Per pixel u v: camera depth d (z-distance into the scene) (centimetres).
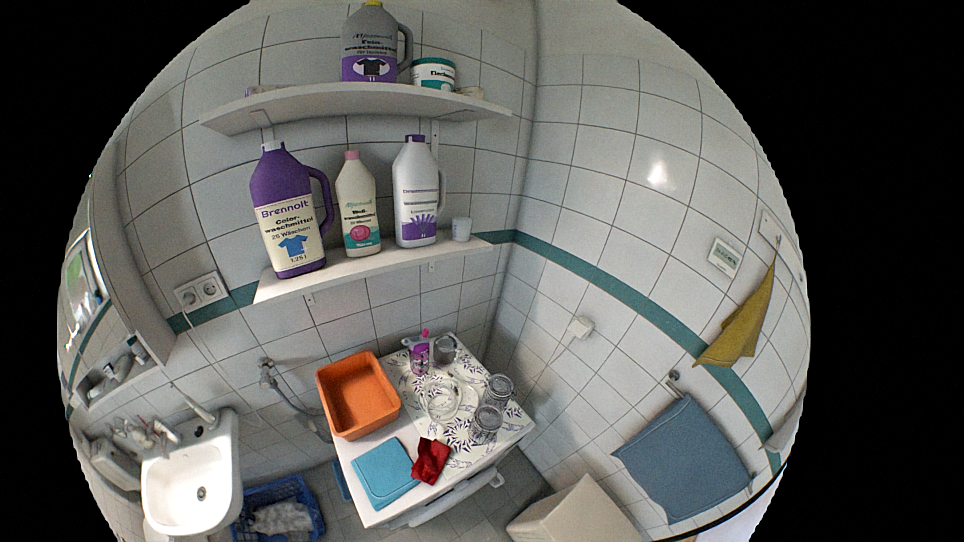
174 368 43.4
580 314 73.2
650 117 24.7
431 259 51.7
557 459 104.5
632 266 50.6
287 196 32.5
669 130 22.3
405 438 61.5
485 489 116.4
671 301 42.4
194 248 34.0
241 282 46.3
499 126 53.8
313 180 42.4
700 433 31.6
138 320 24.5
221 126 17.7
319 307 64.1
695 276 33.8
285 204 33.2
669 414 41.3
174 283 34.1
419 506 53.2
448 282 86.3
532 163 66.0
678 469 37.3
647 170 34.7
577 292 71.5
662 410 49.9
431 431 63.4
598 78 28.6
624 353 60.9
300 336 66.1
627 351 59.5
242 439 75.8
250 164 31.9
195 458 49.9
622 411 65.1
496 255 90.7
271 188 29.9
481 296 102.6
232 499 40.1
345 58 20.5
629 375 60.4
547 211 70.1
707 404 34.5
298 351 68.9
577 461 91.0
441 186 50.9
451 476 53.3
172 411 48.0
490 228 79.8
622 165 40.4
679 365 43.2
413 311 86.2
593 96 34.3
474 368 82.4
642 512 55.6
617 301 58.7
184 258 33.3
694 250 32.0
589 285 66.3
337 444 58.5
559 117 47.9
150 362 30.8
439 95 28.1
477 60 35.6
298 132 33.3
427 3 17.3
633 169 38.1
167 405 45.7
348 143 40.8
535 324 95.3
